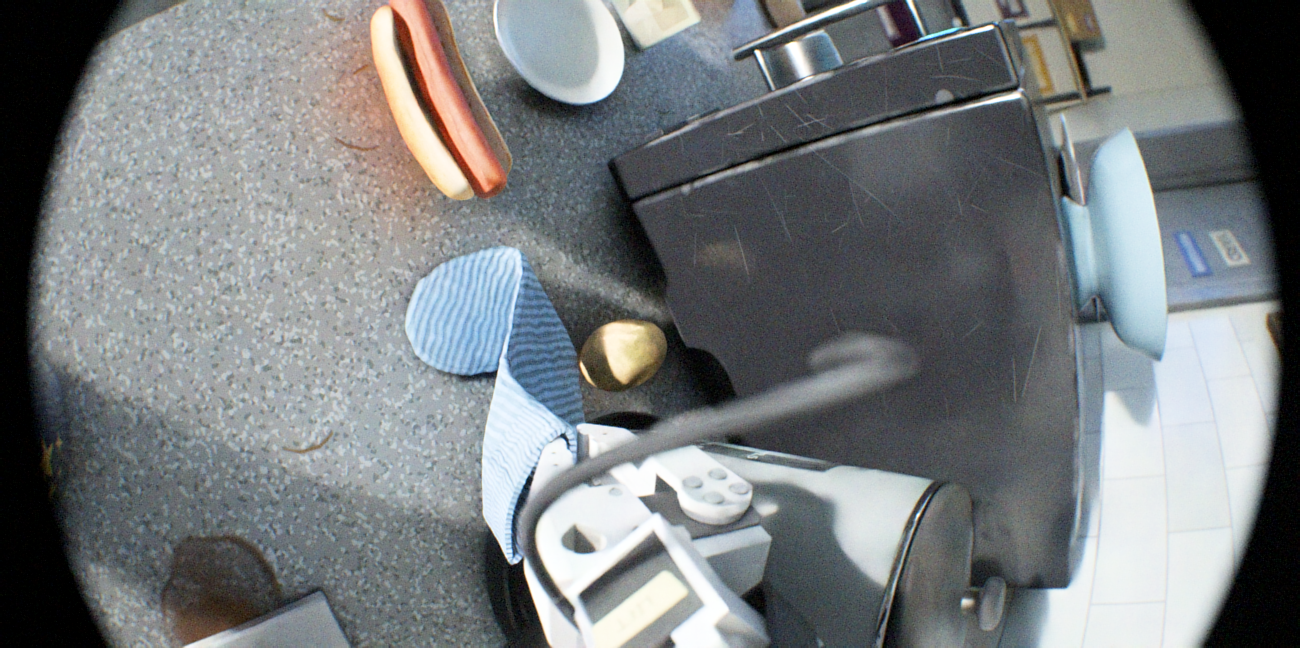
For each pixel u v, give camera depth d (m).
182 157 0.185
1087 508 0.391
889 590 0.169
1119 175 0.222
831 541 0.195
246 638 0.177
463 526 0.283
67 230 0.137
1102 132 1.332
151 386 0.172
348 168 0.252
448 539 0.275
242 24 0.201
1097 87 1.718
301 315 0.232
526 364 0.274
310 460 0.228
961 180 0.228
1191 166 1.014
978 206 0.228
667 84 0.432
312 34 0.232
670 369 0.406
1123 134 0.229
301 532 0.219
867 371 0.056
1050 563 0.284
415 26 0.241
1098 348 0.566
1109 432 0.447
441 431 0.281
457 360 0.286
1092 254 0.261
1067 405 0.239
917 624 0.164
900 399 0.308
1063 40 1.595
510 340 0.264
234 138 0.205
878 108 0.237
